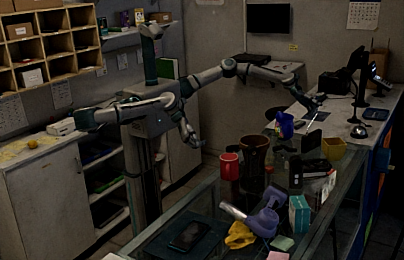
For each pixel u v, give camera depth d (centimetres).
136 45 316.0
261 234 124.0
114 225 281.3
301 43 311.3
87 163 258.1
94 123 147.4
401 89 267.4
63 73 247.1
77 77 273.8
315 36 303.2
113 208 300.9
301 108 243.0
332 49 299.5
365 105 239.9
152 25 175.0
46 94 254.9
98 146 281.3
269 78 209.0
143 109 154.0
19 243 220.8
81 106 281.0
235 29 339.3
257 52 335.3
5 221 220.9
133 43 315.5
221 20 343.9
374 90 268.8
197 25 359.4
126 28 281.2
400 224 279.6
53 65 254.7
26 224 216.7
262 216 123.9
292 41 314.8
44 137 235.3
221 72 210.4
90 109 146.9
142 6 317.3
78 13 255.3
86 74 280.1
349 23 285.7
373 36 280.3
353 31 286.6
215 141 395.7
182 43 371.6
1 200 214.0
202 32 359.1
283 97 336.5
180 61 373.6
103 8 283.4
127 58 312.5
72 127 243.6
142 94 178.0
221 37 349.8
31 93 245.6
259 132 362.6
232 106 369.2
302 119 225.4
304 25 305.0
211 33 354.1
